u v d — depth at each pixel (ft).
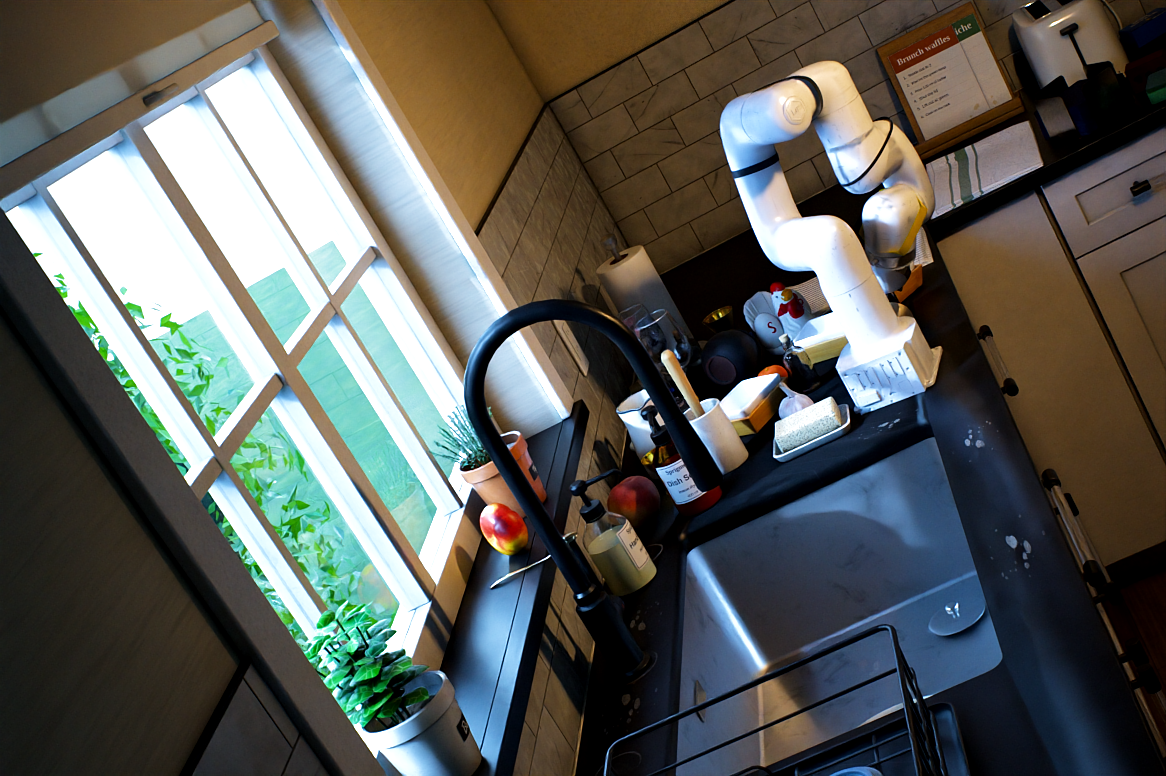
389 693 5.458
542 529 6.725
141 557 4.345
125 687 4.010
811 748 5.703
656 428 8.017
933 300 8.984
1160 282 10.316
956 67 11.553
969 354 8.053
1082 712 5.077
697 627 7.555
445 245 8.420
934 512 7.838
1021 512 6.392
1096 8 10.470
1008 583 5.979
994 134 10.969
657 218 12.451
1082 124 10.074
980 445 7.101
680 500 8.045
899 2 11.733
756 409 8.568
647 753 6.270
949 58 11.564
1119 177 10.103
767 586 8.053
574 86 12.170
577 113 12.215
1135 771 4.703
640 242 12.529
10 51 5.478
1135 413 10.618
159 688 4.142
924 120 11.660
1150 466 10.739
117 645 4.060
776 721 5.455
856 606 8.044
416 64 9.316
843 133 7.912
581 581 6.803
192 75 6.730
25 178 5.099
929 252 9.695
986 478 6.800
